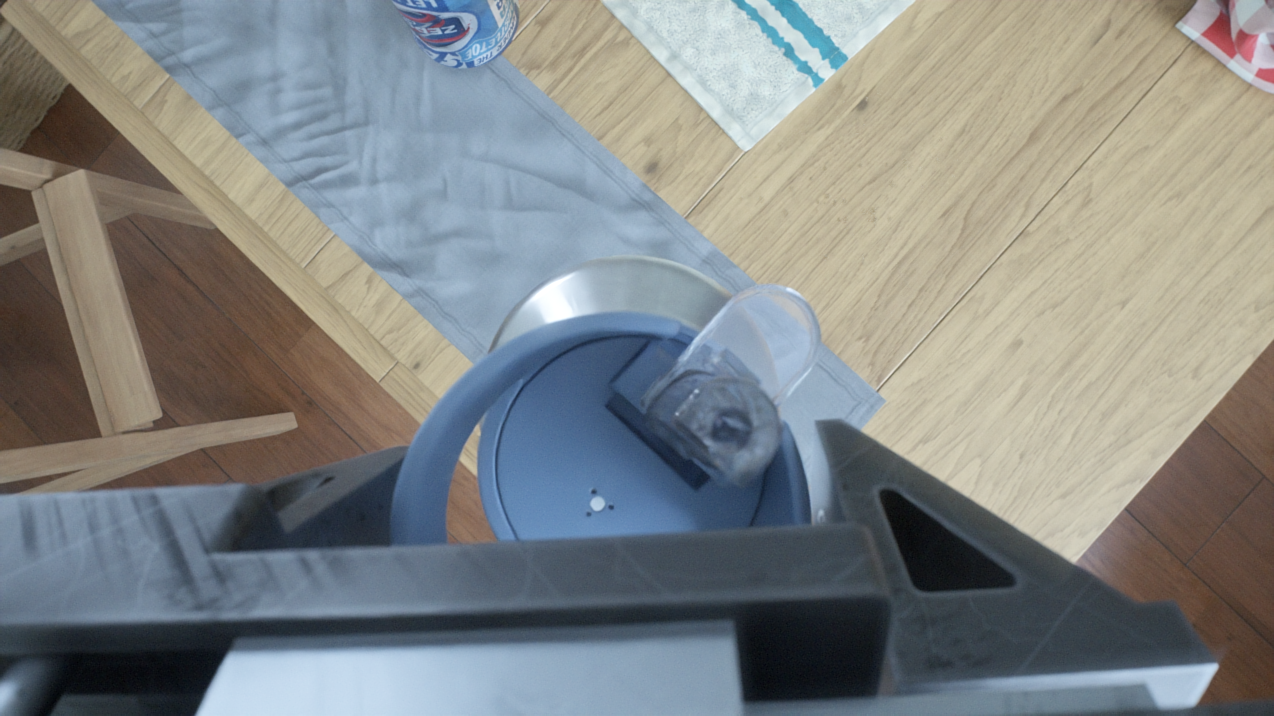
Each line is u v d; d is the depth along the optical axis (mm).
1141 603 79
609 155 473
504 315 472
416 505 98
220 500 70
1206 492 1164
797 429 461
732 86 466
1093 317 455
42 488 1061
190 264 1262
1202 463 1166
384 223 479
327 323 506
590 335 110
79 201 915
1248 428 1164
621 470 125
